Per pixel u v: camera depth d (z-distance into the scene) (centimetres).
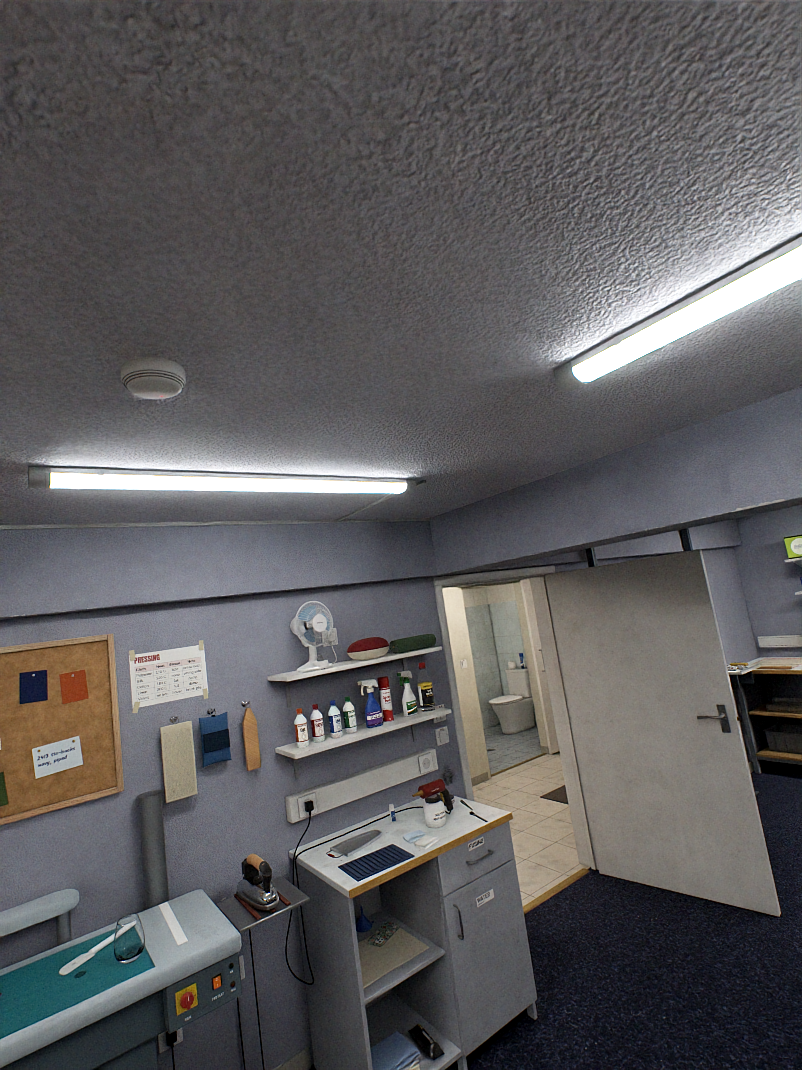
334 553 272.8
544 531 246.0
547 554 263.5
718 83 57.5
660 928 285.2
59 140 53.5
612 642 340.3
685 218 78.7
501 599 803.6
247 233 69.5
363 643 260.7
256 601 253.3
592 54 52.4
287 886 205.8
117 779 206.7
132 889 204.5
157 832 203.8
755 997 231.3
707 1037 215.0
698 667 306.1
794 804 405.4
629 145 64.0
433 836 232.5
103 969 162.0
